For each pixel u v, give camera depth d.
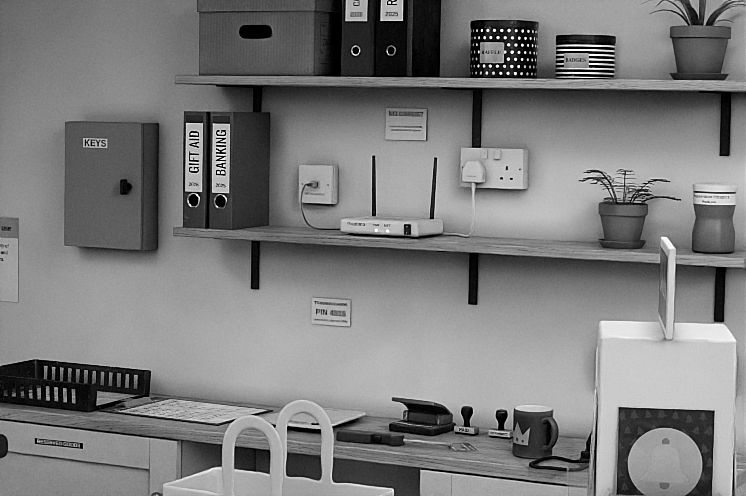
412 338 3.982
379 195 3.996
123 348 4.331
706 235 3.521
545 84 3.590
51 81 4.376
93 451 3.963
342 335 4.060
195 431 3.837
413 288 3.973
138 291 4.301
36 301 4.439
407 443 3.719
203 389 4.236
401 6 3.729
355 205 4.024
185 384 4.258
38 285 4.433
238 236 3.932
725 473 1.968
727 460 1.967
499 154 3.816
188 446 3.903
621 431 1.974
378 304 4.014
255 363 4.167
